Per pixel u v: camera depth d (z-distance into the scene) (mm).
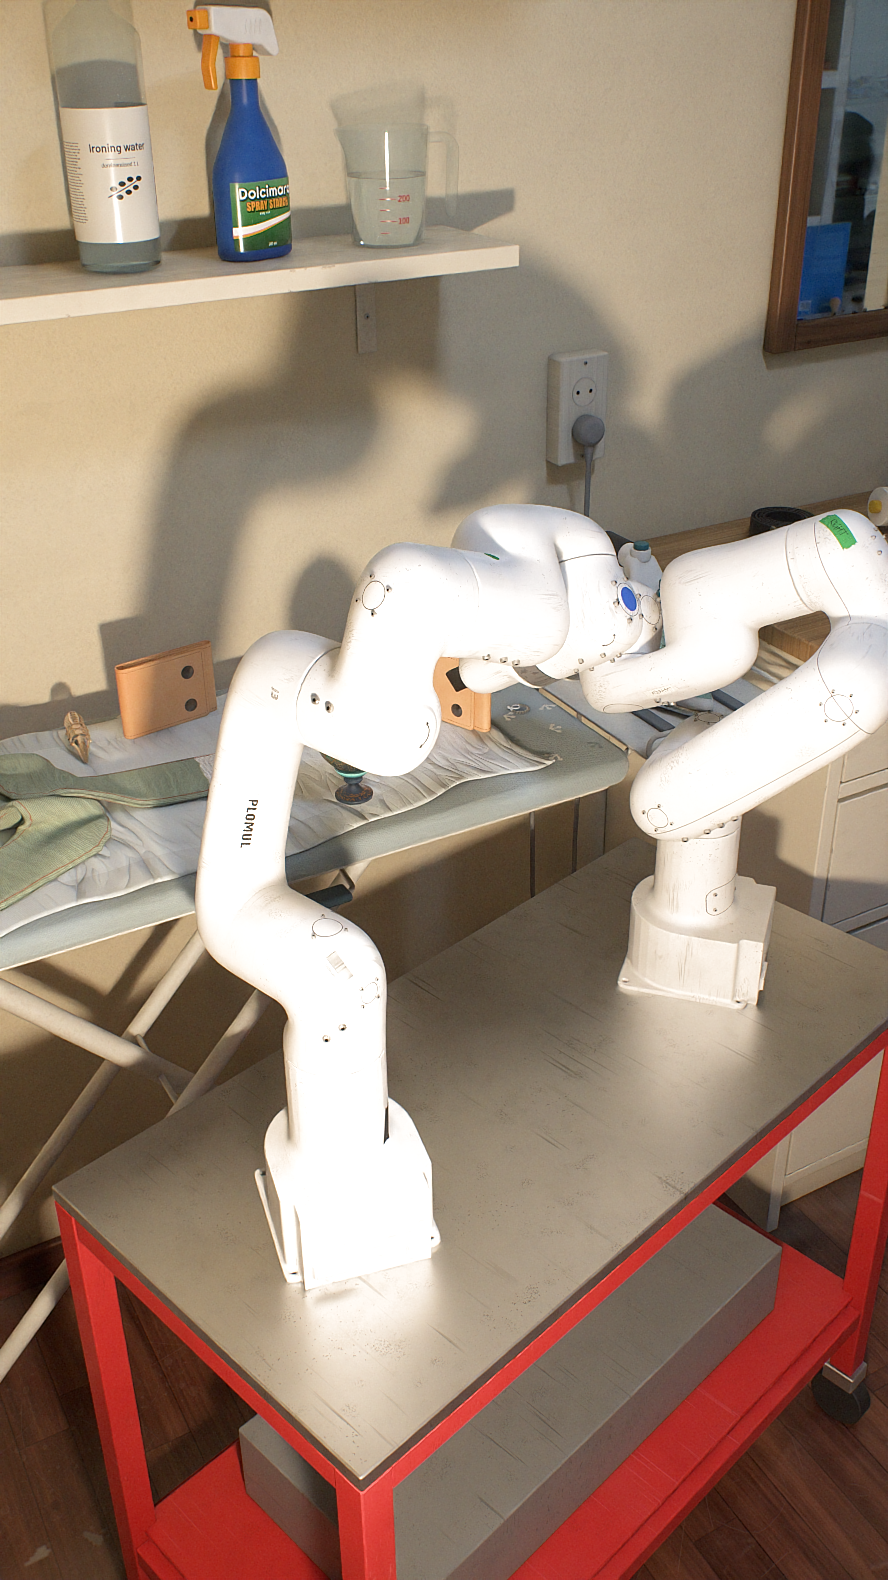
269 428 1644
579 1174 1240
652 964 1453
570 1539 1436
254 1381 1066
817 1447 1768
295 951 1066
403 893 2042
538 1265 1153
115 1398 1347
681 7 1672
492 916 2147
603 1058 1372
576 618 1156
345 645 1008
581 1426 1433
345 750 1017
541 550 1095
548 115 1648
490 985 1473
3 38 1348
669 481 1961
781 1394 1597
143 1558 1442
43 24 1360
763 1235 1778
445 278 1672
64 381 1509
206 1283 1141
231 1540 1440
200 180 1490
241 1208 1210
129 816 1383
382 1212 1120
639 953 1465
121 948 1847
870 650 1164
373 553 1781
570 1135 1282
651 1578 1627
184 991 1925
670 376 1888
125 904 1257
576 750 1493
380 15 1509
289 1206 1117
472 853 2074
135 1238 1183
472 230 1663
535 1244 1172
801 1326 1658
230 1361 1085
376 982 1071
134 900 1261
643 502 1955
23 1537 1679
